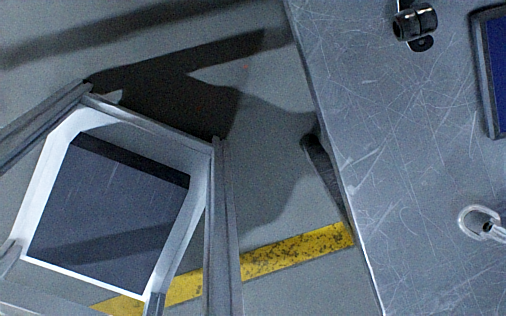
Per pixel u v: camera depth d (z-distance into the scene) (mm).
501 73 493
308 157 1363
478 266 557
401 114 512
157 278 1392
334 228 1544
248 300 1589
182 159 1313
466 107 513
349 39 491
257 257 1555
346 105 507
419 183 531
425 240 547
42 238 1240
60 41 1373
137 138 1294
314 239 1549
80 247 1250
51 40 1371
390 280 557
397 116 512
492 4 490
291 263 1565
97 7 1356
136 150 1301
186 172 1322
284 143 1471
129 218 1238
